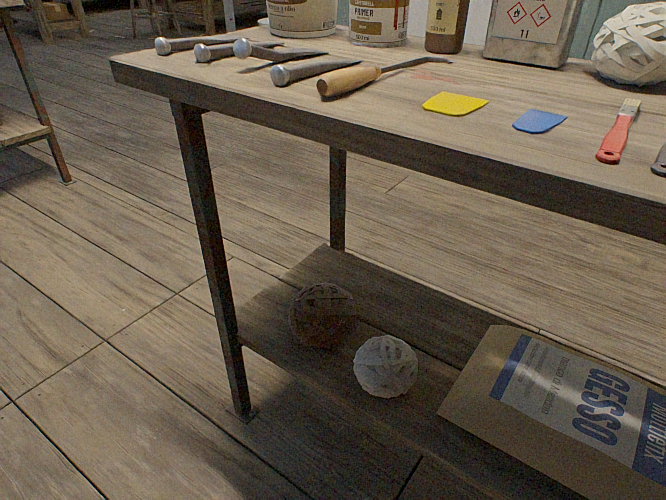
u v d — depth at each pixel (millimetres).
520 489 697
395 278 1107
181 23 5289
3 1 1551
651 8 550
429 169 457
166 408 1119
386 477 984
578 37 1811
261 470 994
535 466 692
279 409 1119
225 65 660
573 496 689
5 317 1369
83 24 4519
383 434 1067
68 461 1008
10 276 1526
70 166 2207
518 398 727
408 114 498
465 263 1607
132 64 666
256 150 2383
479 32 2025
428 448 750
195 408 1124
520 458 703
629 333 1338
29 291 1465
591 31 1780
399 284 1089
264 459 1016
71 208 1887
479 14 1990
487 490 706
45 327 1337
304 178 2126
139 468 996
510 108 518
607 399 726
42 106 1871
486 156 416
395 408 811
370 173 2176
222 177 2127
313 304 884
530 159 406
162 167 2207
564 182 386
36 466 997
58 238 1709
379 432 1071
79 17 4468
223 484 969
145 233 1741
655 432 683
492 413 720
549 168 391
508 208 1919
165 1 4863
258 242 1700
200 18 4666
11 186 2037
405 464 1008
